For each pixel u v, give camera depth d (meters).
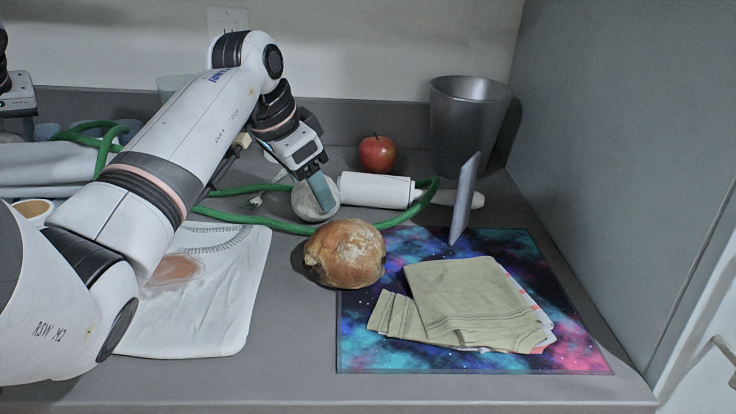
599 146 0.608
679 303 0.467
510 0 0.862
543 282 0.627
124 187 0.393
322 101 0.916
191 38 0.868
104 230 0.372
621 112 0.564
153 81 0.902
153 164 0.409
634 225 0.534
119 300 0.336
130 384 0.462
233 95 0.485
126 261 0.383
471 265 0.615
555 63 0.734
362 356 0.504
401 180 0.745
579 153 0.656
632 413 0.485
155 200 0.400
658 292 0.493
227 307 0.534
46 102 0.894
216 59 0.524
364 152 0.835
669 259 0.478
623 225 0.554
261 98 0.557
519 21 0.880
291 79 0.912
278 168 0.865
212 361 0.491
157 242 0.391
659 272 0.492
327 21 0.865
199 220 0.708
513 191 0.843
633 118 0.541
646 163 0.517
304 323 0.544
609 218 0.582
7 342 0.202
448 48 0.897
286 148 0.577
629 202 0.544
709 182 0.431
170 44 0.872
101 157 0.689
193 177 0.433
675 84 0.477
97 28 0.854
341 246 0.580
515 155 0.882
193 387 0.464
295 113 0.591
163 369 0.479
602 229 0.596
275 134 0.585
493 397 0.474
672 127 0.479
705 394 0.506
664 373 0.488
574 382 0.496
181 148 0.429
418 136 0.960
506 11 0.870
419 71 0.915
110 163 0.413
